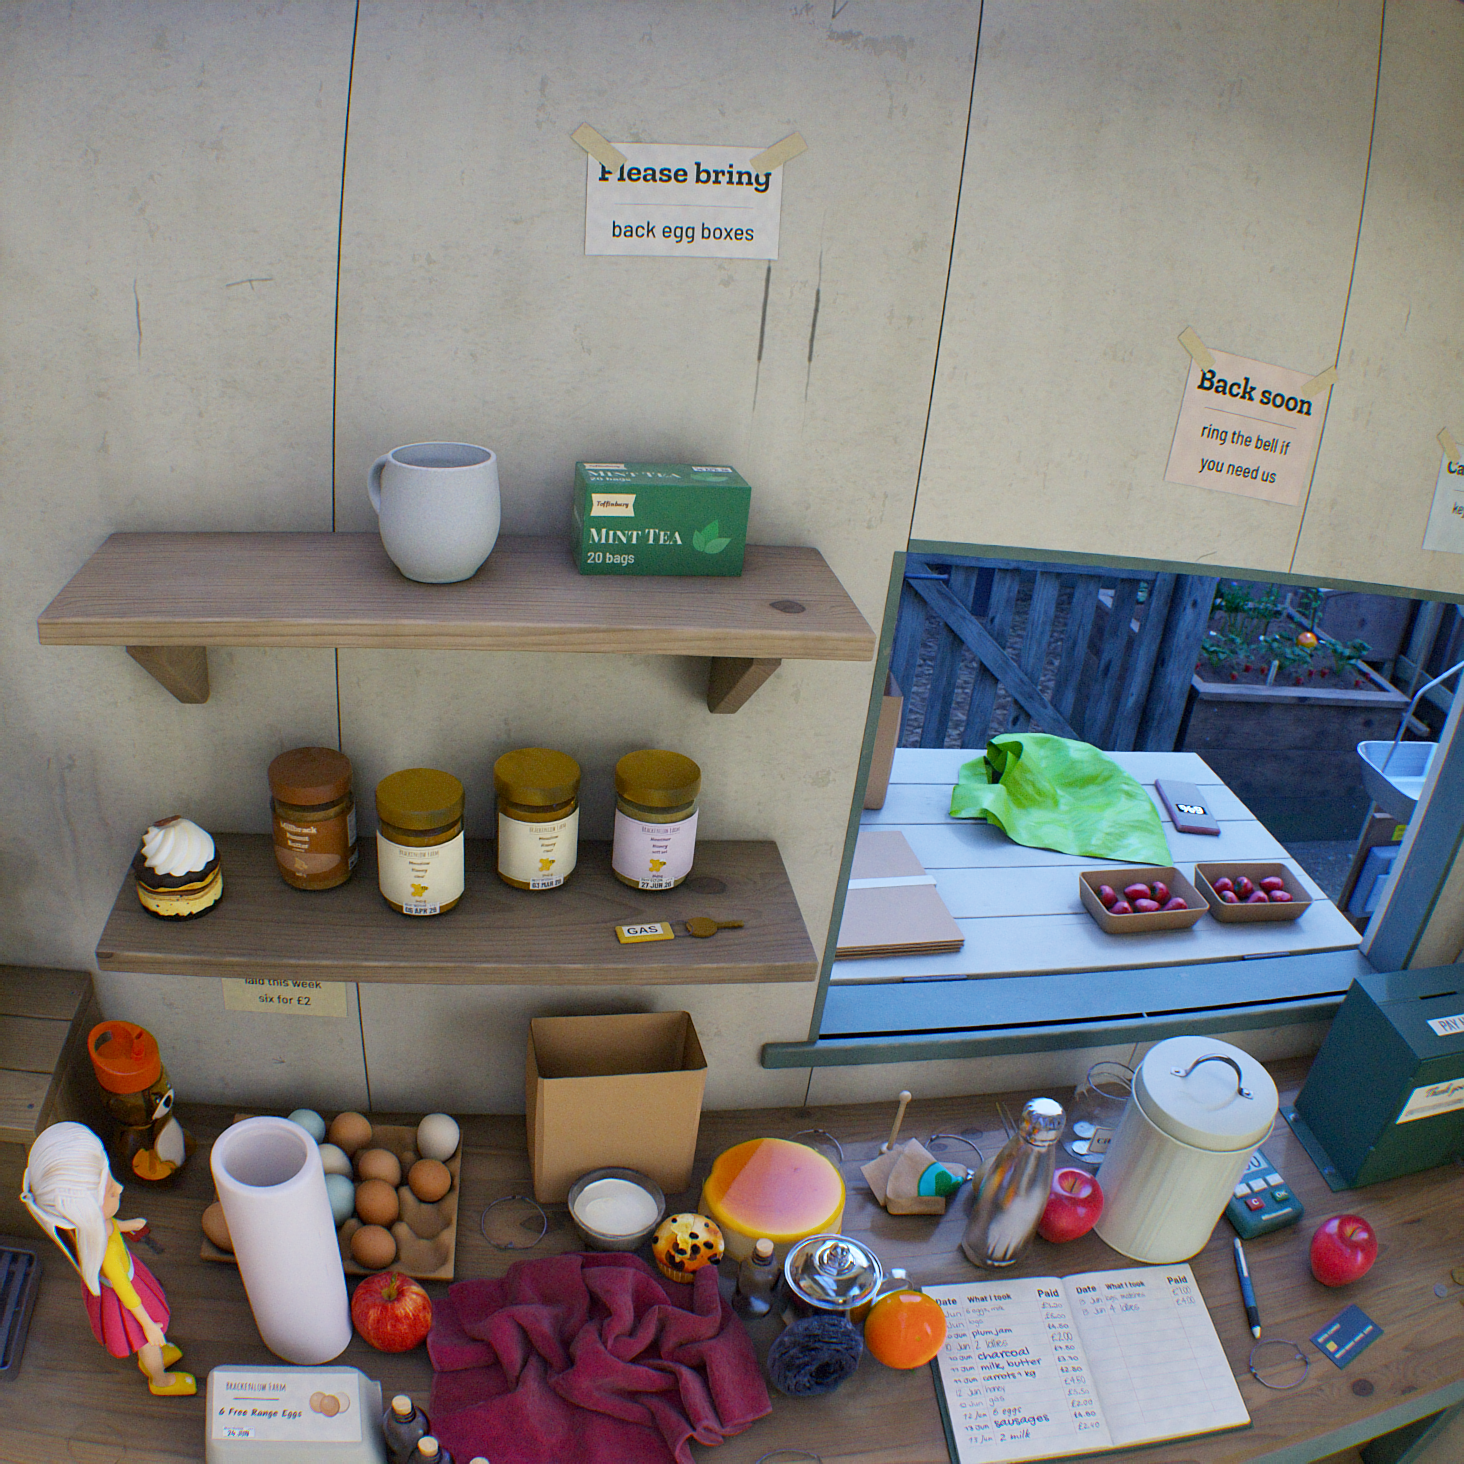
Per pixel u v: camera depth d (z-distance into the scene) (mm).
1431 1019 1200
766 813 1140
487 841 1099
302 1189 845
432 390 911
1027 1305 1073
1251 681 3621
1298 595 4543
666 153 850
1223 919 1543
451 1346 958
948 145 874
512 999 1199
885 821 1715
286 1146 903
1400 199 932
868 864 1577
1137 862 1677
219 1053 1182
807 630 850
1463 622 4279
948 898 1555
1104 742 4063
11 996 1050
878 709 1104
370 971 927
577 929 996
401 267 861
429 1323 968
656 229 877
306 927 952
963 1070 1347
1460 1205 1193
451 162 829
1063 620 5482
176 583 824
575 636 823
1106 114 874
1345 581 1119
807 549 1012
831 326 935
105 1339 787
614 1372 929
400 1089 1237
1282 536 1084
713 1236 1080
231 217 817
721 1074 1289
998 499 1026
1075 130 878
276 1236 847
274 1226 841
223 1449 775
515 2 776
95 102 748
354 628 795
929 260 919
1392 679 4709
